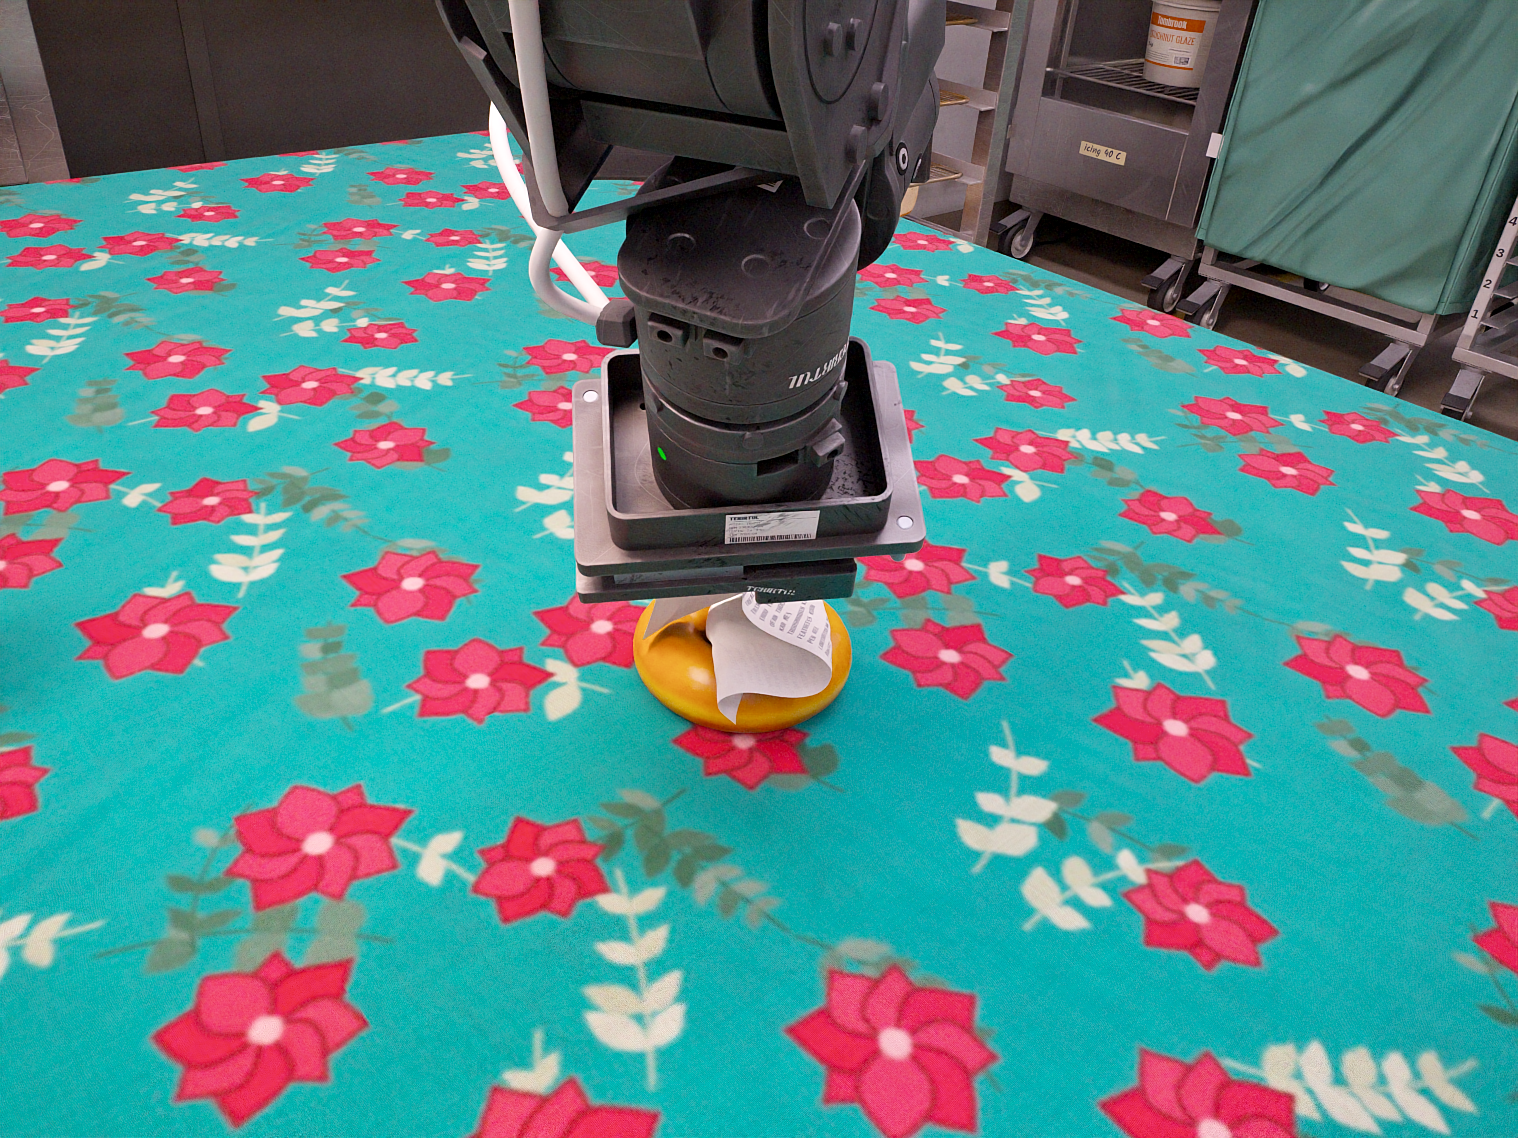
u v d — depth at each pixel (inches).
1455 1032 14.53
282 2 74.16
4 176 45.01
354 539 22.23
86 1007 13.60
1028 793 17.61
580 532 14.04
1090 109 113.30
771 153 10.00
